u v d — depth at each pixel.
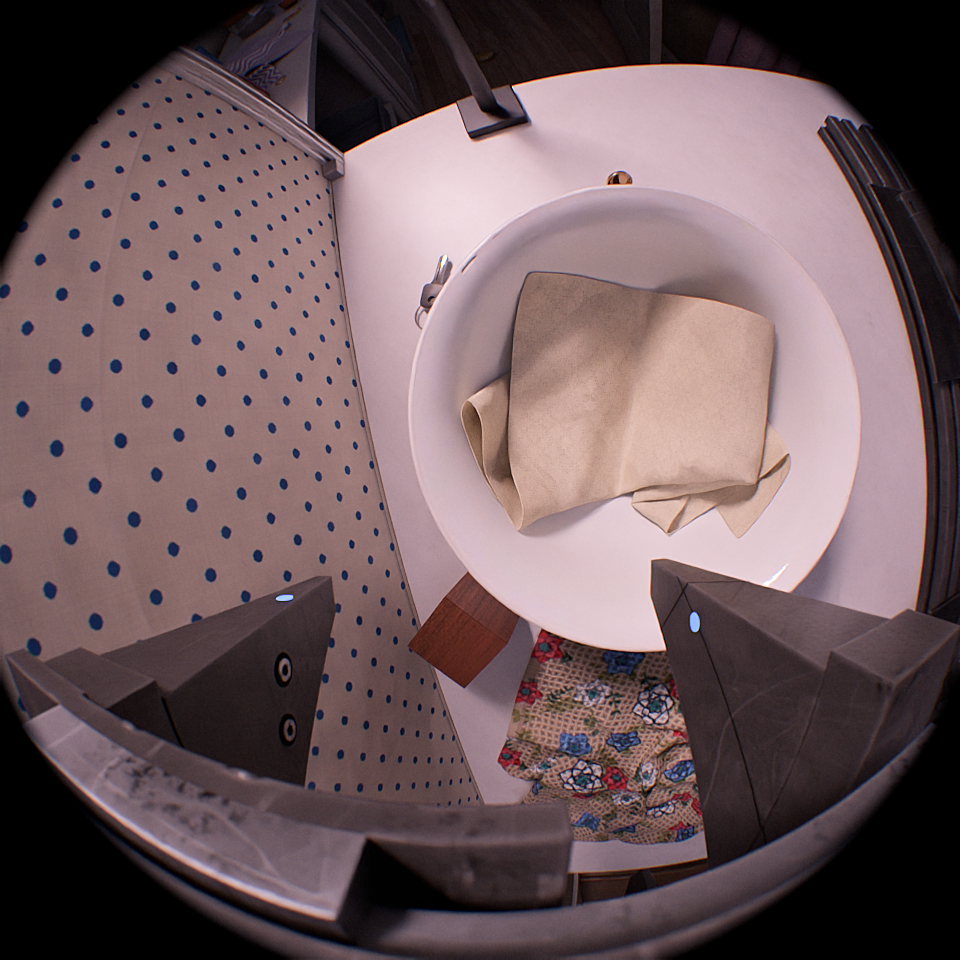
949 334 0.139
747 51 0.287
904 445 0.210
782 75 0.164
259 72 0.337
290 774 0.065
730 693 0.059
